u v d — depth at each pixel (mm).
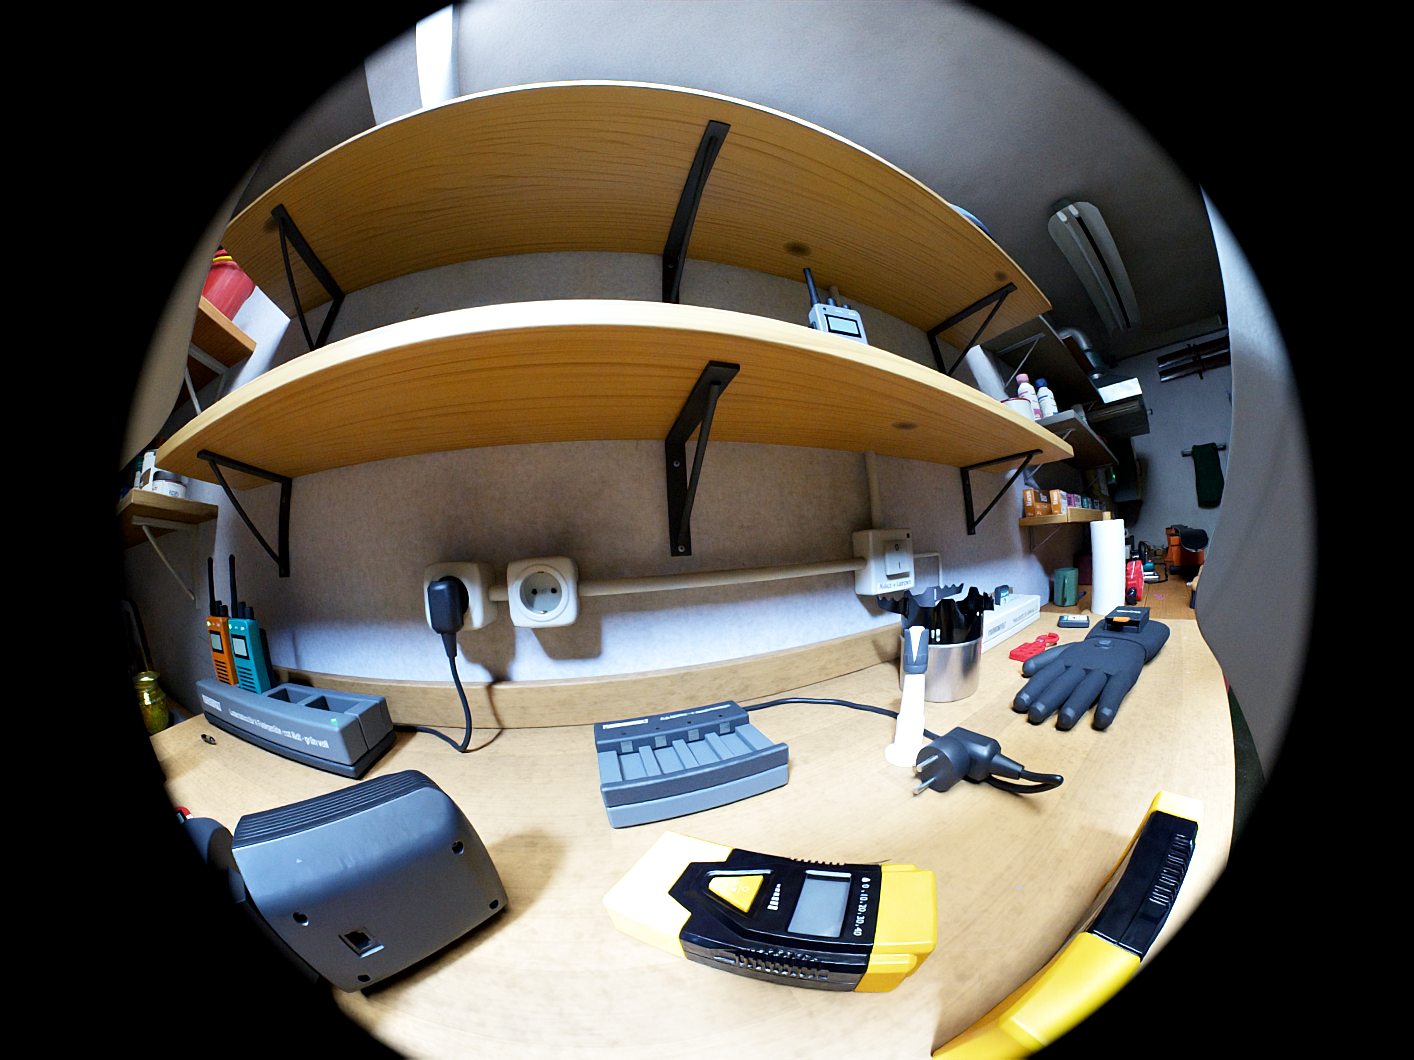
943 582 503
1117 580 380
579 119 134
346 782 118
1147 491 1092
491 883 75
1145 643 165
